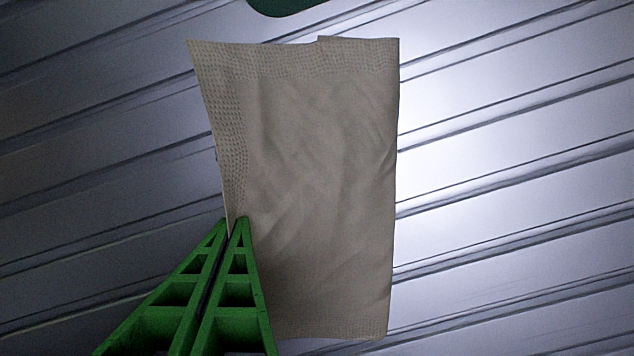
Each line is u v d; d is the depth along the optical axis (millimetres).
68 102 248
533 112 224
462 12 221
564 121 223
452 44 224
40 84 249
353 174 201
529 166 239
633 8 213
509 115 227
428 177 234
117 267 259
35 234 261
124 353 114
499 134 227
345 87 199
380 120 207
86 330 266
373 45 203
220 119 154
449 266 240
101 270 260
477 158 230
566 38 218
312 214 192
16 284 267
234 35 234
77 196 255
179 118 243
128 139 248
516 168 240
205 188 247
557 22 228
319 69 195
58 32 244
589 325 235
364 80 202
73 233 259
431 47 225
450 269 239
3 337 273
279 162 178
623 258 229
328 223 199
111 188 253
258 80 176
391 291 244
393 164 216
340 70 199
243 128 162
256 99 172
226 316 116
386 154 211
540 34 220
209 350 111
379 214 213
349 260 215
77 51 251
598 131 222
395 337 255
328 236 202
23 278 266
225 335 122
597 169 225
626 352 235
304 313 225
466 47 235
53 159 254
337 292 222
